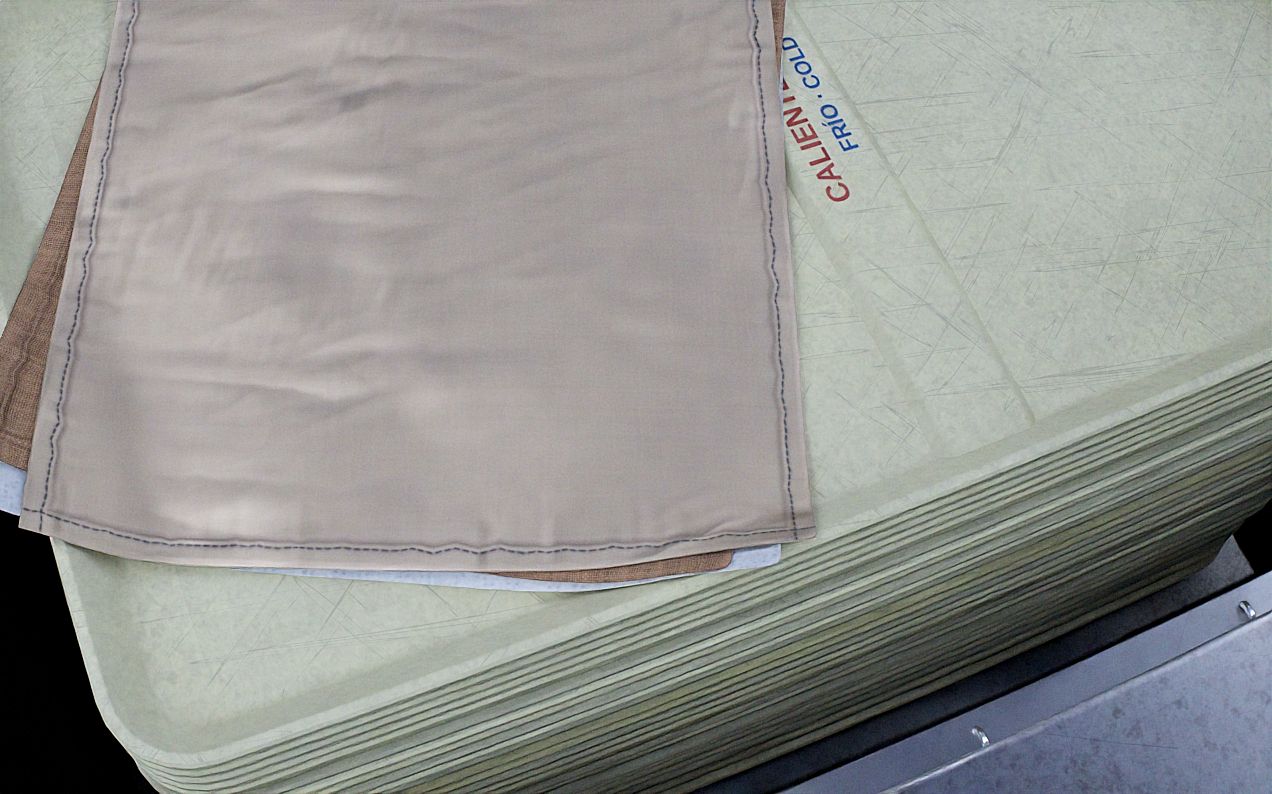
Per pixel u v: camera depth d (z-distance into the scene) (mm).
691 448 518
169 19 599
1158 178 573
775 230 556
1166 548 709
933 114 585
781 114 576
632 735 606
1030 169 574
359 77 586
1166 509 642
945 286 545
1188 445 573
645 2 603
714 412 524
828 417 527
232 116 578
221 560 500
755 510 503
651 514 506
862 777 522
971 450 517
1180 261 556
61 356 524
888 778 522
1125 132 583
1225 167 576
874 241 553
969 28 605
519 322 539
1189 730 477
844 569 524
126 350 533
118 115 579
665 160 569
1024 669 796
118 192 563
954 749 526
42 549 1076
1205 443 575
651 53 592
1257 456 641
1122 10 611
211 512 507
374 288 545
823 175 566
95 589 487
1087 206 567
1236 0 616
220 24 598
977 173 573
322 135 574
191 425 521
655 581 490
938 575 579
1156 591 788
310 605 496
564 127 576
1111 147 579
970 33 603
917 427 525
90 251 551
